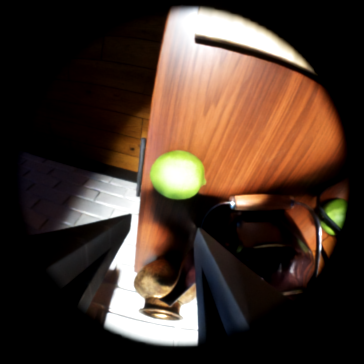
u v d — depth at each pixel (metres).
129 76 0.637
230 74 0.153
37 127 0.810
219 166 0.215
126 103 0.703
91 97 0.699
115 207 0.672
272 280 0.154
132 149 0.833
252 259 0.167
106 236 0.052
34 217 0.503
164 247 0.338
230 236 0.203
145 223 0.299
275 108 0.166
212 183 0.231
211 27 0.120
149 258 0.374
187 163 0.167
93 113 0.742
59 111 0.748
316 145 0.181
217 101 0.170
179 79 0.162
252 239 0.184
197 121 0.185
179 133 0.195
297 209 0.242
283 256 0.160
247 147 0.195
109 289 0.402
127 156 0.860
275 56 0.130
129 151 0.841
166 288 0.268
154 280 0.272
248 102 0.166
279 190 0.226
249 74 0.151
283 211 0.227
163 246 0.336
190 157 0.174
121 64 0.612
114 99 0.697
